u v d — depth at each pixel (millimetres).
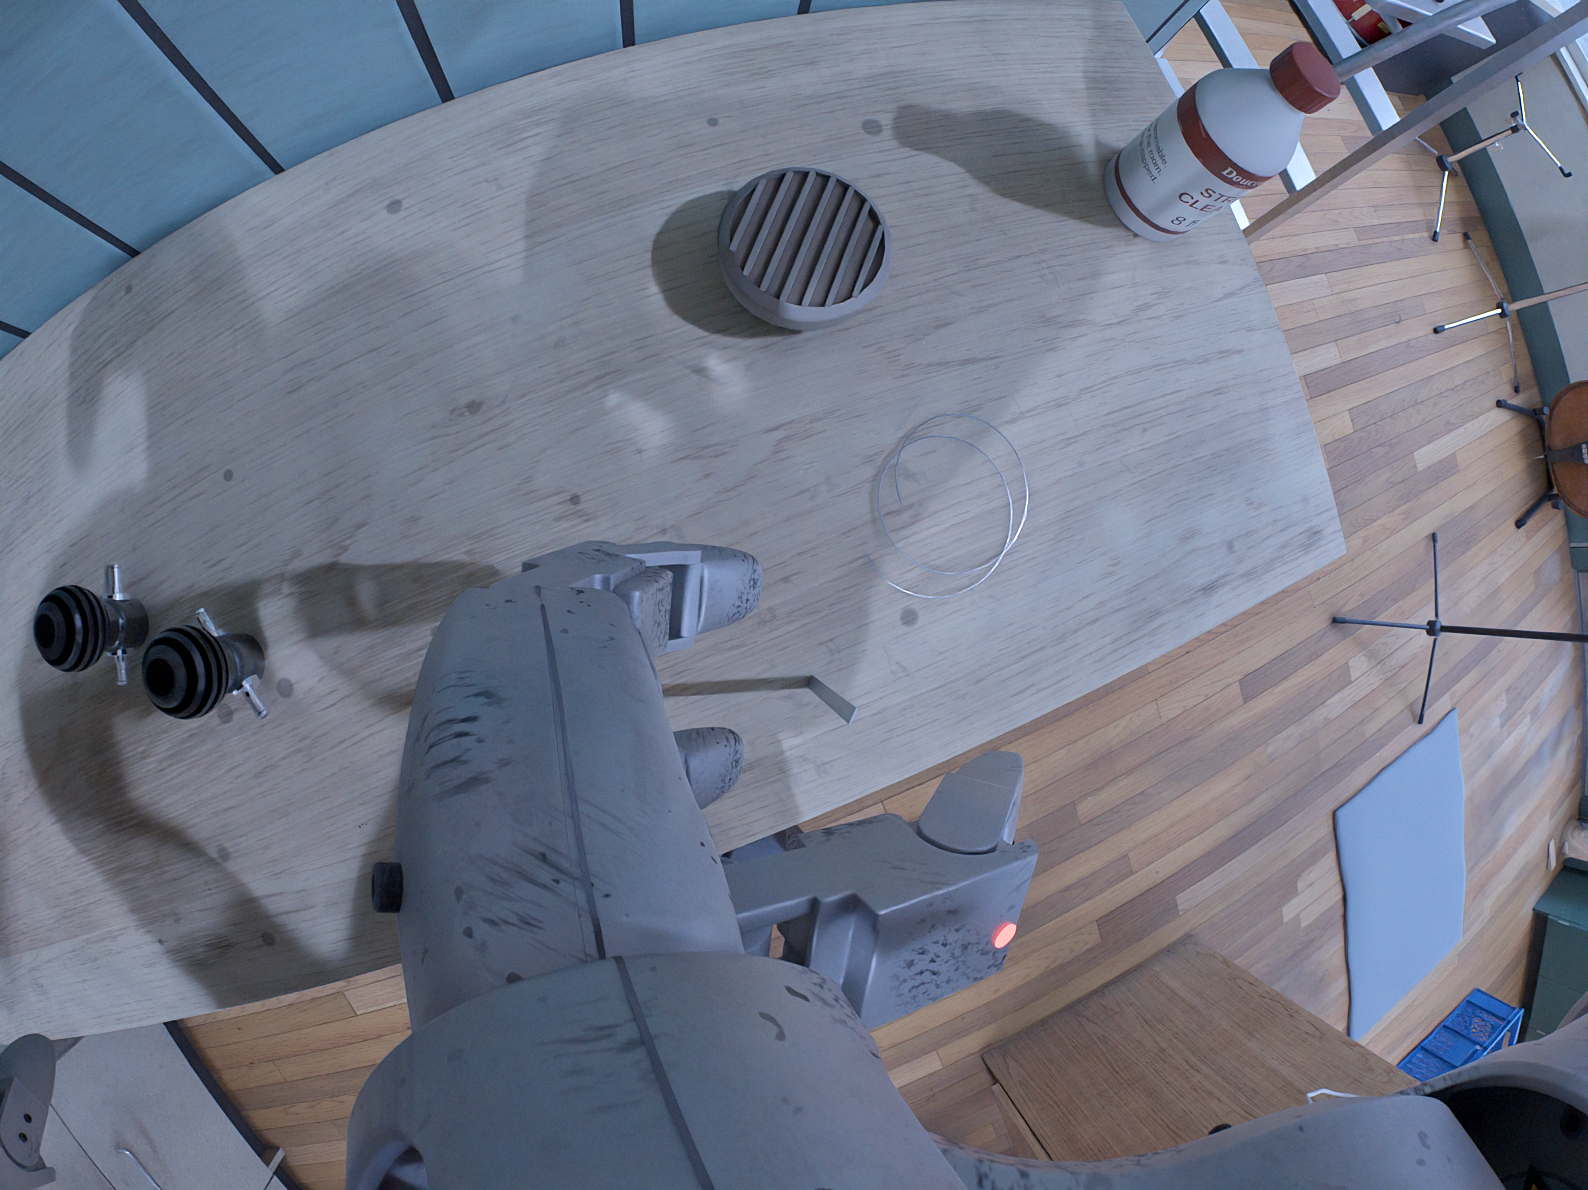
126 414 239
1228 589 349
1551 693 1685
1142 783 1314
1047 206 325
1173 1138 876
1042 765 1268
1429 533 1494
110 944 235
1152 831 1323
